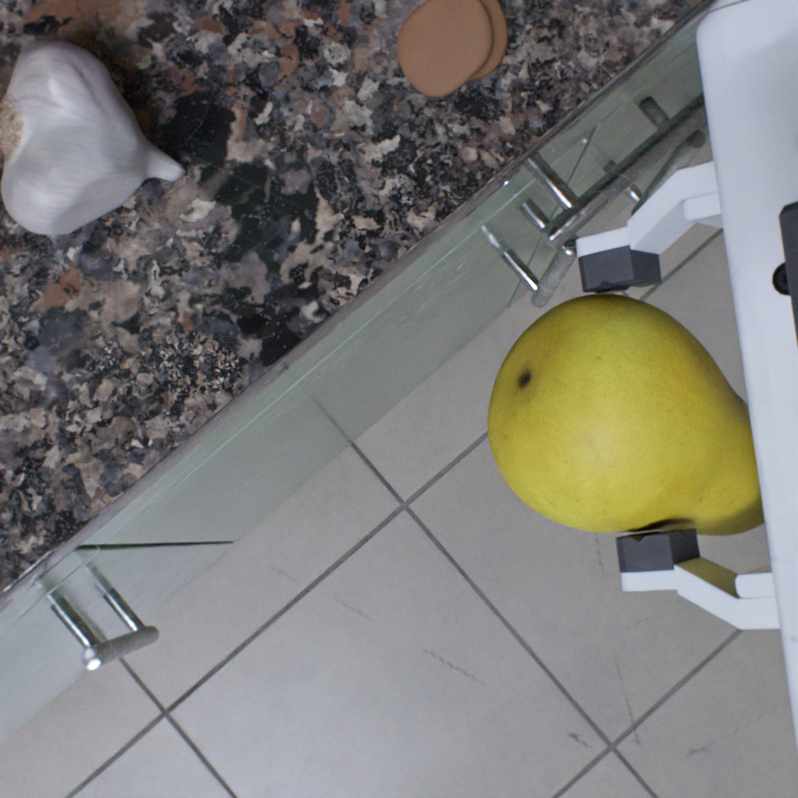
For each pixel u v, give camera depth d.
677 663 1.330
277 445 0.839
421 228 0.484
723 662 1.330
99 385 0.476
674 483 0.333
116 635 1.130
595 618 1.335
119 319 0.479
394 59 0.491
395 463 1.353
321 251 0.482
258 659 1.328
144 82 0.490
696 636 1.333
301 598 1.336
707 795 1.314
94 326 0.479
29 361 0.477
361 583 1.338
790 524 0.305
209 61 0.491
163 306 0.480
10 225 0.483
